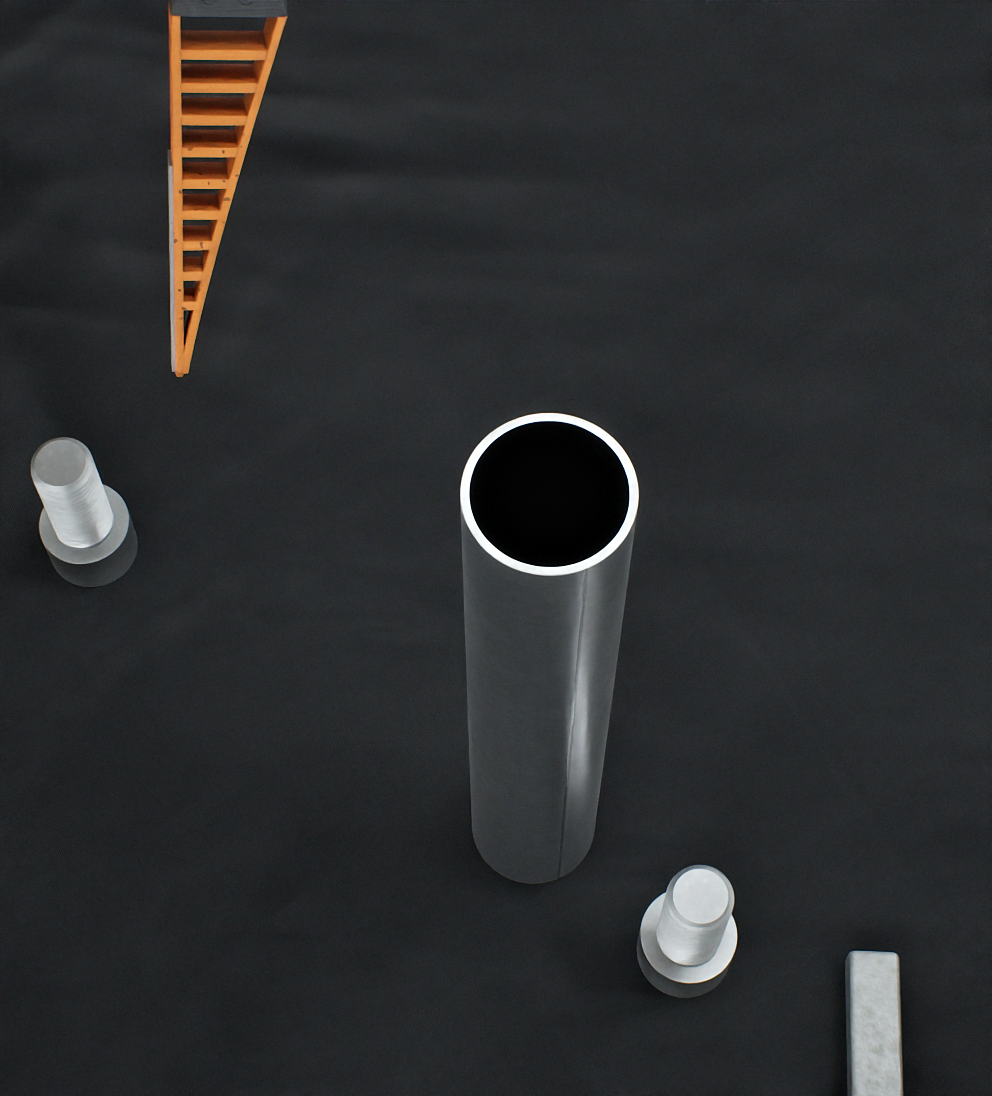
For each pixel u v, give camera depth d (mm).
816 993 713
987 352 806
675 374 802
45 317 811
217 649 759
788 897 725
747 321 811
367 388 799
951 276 818
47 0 867
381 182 834
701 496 783
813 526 778
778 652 759
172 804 737
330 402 797
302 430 793
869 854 731
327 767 743
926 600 767
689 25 863
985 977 715
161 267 819
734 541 776
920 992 713
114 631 762
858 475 786
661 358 804
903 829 735
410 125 844
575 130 843
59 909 723
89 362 803
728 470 787
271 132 843
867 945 719
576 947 719
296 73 853
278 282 817
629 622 764
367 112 846
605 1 867
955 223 827
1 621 763
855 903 725
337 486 784
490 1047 706
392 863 730
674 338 808
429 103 848
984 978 715
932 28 862
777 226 827
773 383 800
